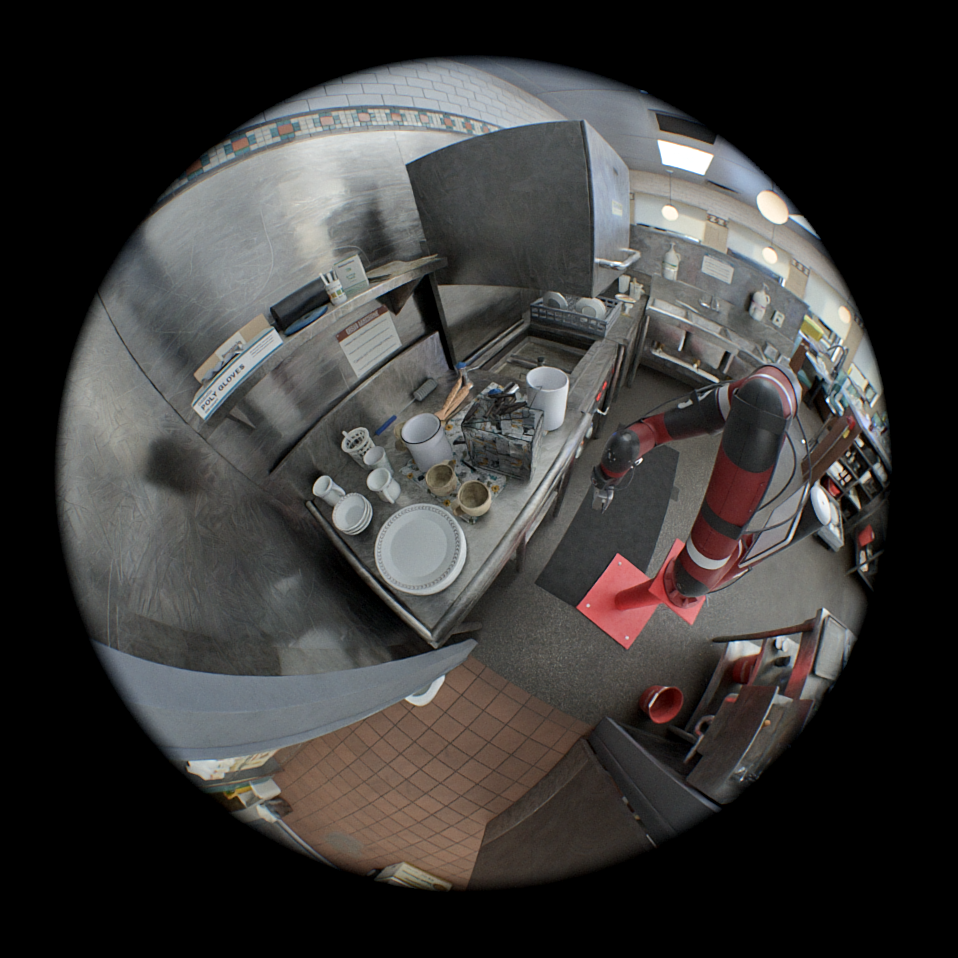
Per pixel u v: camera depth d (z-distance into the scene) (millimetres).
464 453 865
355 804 502
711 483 286
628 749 455
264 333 348
